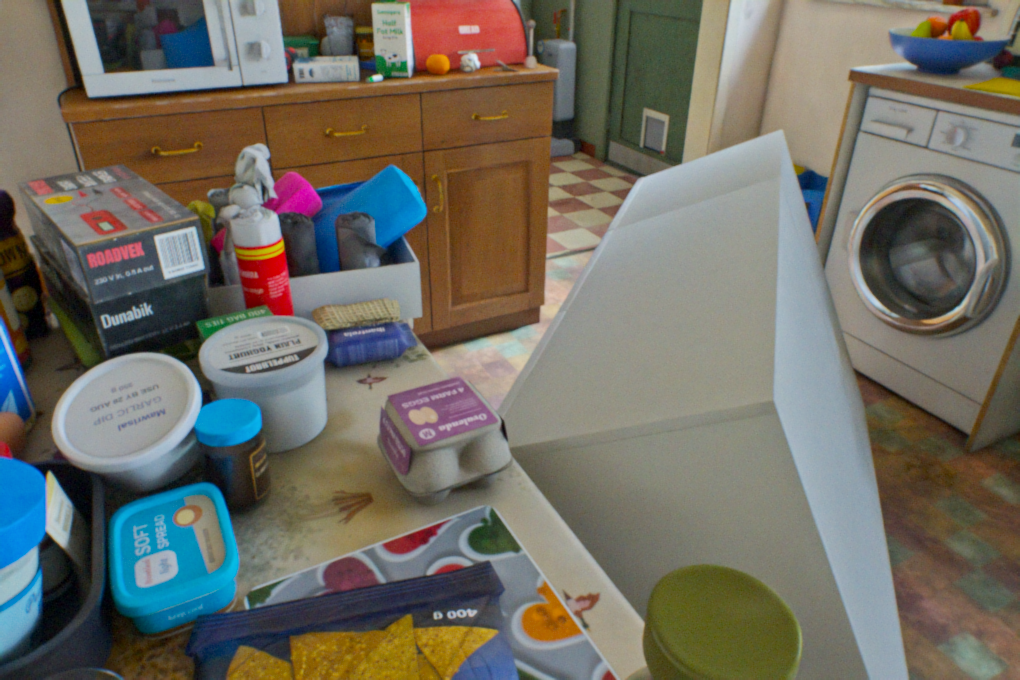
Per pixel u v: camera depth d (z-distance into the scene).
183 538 0.535
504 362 2.319
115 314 0.730
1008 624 1.448
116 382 0.602
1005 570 1.571
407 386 0.794
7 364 0.681
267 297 0.794
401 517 0.617
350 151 1.939
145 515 0.555
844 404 1.356
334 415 0.746
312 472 0.667
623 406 0.788
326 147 1.905
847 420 1.332
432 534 0.597
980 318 1.857
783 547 0.753
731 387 0.728
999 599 1.502
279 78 1.817
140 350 0.762
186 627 0.512
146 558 0.517
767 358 0.749
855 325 2.226
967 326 1.880
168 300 0.763
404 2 1.912
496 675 0.456
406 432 0.604
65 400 0.584
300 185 0.919
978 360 1.899
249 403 0.614
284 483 0.654
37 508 0.427
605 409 0.799
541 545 0.589
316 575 0.559
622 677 0.485
